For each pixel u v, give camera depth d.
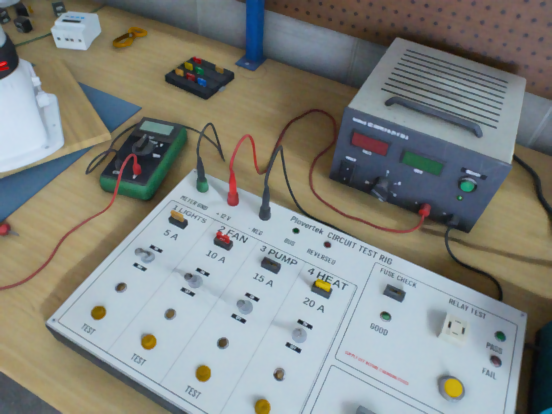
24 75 0.691
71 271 0.584
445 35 0.764
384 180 0.659
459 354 0.498
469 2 0.708
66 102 0.793
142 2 1.071
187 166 0.733
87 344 0.474
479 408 0.458
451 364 0.489
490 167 0.568
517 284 0.622
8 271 0.576
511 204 0.729
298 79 0.933
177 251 0.563
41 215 0.642
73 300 0.507
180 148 0.743
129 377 0.458
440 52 0.741
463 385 0.469
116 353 0.470
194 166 0.734
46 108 0.763
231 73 0.902
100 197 0.674
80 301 0.507
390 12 0.782
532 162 0.806
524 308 0.596
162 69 0.920
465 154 0.573
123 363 0.464
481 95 0.661
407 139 0.599
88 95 0.838
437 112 0.596
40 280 0.571
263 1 0.874
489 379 0.480
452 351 0.500
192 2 1.002
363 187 0.700
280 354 0.483
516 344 0.510
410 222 0.686
